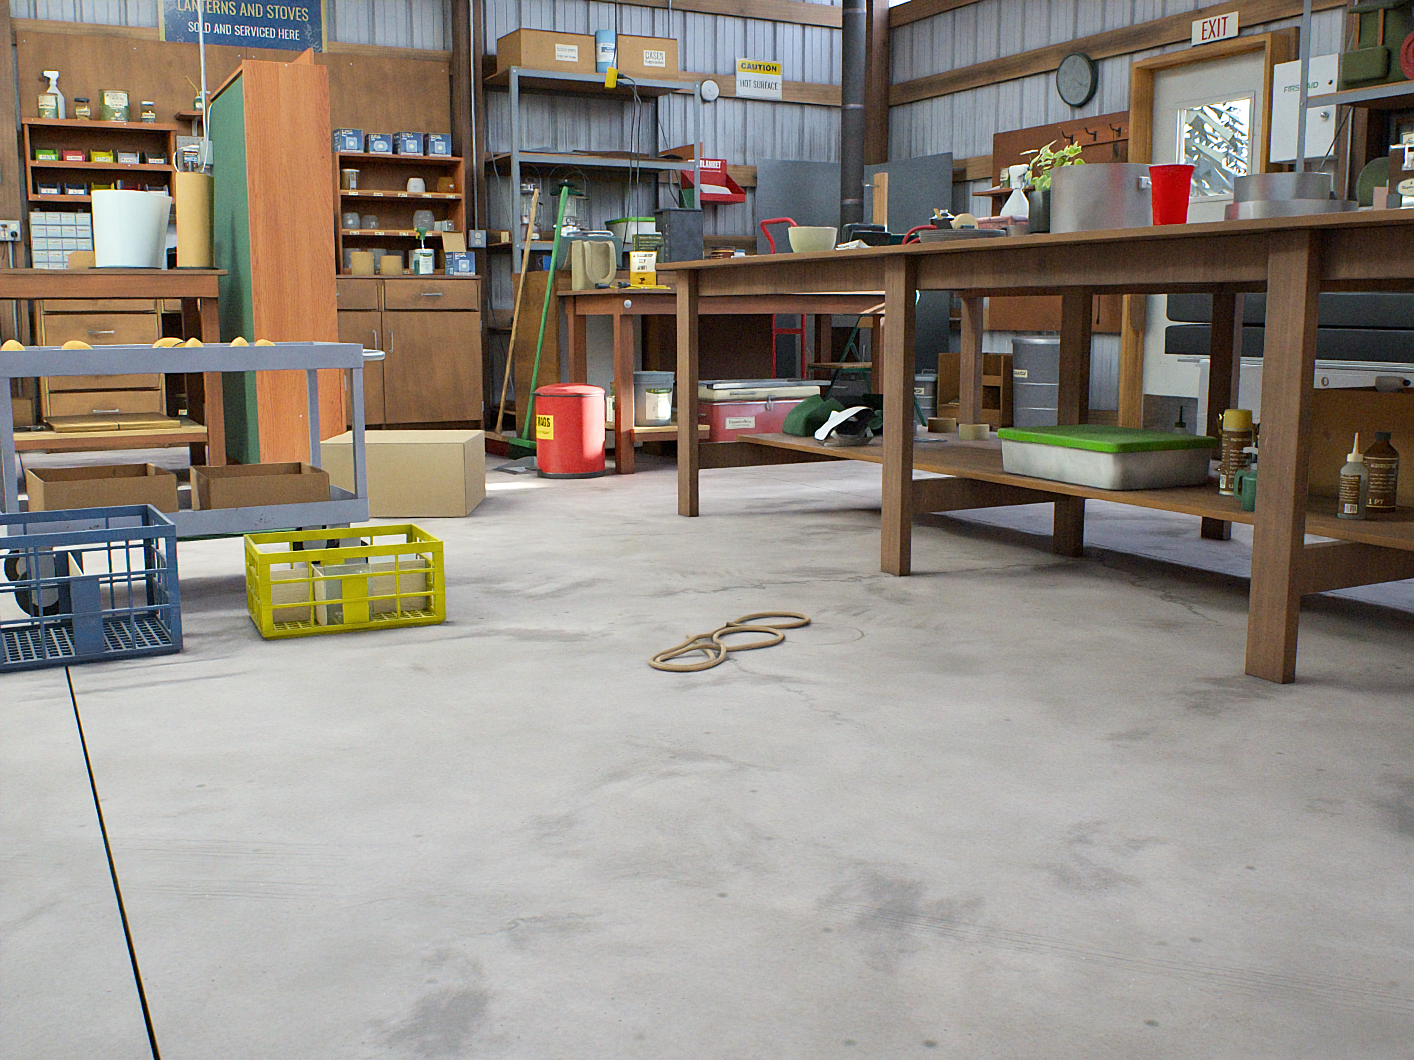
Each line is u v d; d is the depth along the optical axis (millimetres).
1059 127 7940
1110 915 1564
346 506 3426
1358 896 1606
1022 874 1682
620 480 5729
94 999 1372
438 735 2252
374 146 7761
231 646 2862
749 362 6895
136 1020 1331
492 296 8497
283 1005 1363
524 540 4208
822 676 2614
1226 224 2486
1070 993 1384
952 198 8961
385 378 7689
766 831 1829
